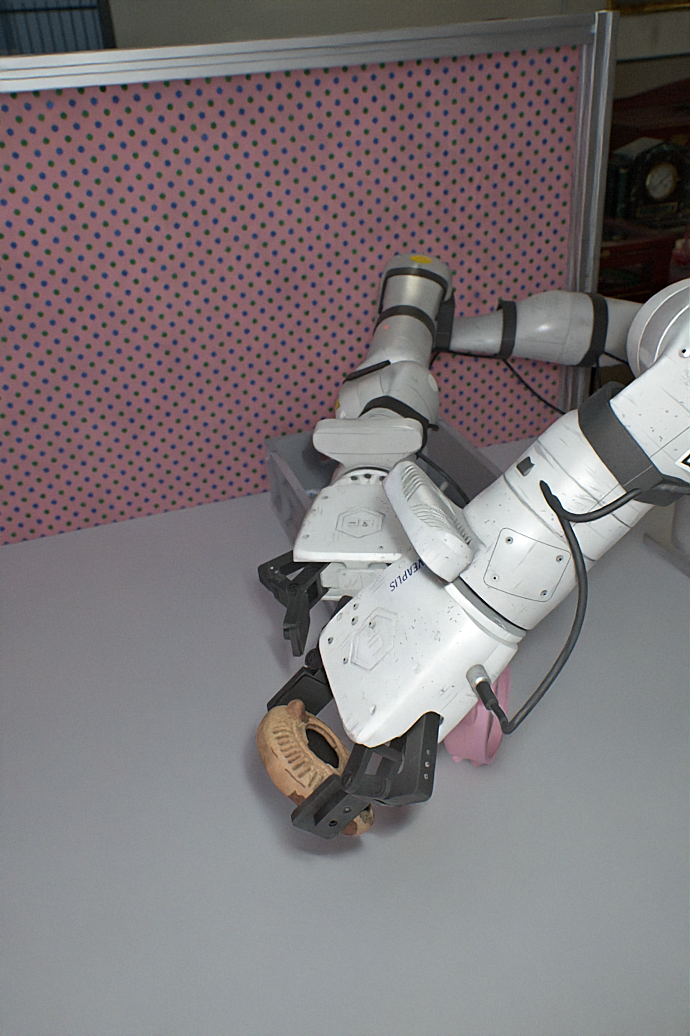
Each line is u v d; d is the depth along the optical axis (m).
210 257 1.393
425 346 1.006
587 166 1.483
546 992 0.770
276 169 1.367
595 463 0.467
